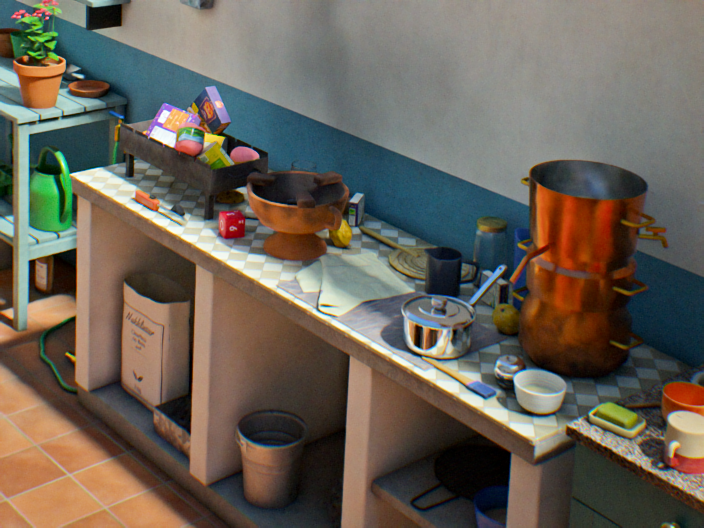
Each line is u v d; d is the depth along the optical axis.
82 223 4.193
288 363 3.920
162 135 4.067
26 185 4.713
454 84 3.600
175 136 4.049
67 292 5.147
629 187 3.094
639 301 3.211
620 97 3.181
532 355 3.057
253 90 4.308
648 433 2.683
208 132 4.066
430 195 3.723
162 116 4.103
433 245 3.729
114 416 4.189
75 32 5.156
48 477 3.951
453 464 3.347
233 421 3.826
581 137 3.286
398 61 3.760
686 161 3.061
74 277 5.280
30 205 4.926
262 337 3.831
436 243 3.727
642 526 2.602
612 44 3.181
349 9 3.897
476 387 2.946
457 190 3.639
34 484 3.915
